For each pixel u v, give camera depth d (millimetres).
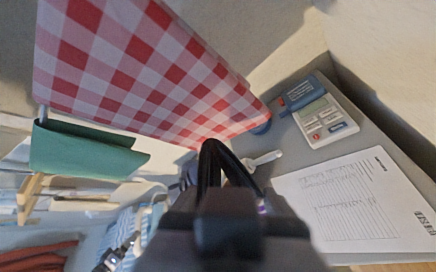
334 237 315
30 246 1407
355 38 268
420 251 240
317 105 390
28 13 260
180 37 182
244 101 275
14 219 1104
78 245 1615
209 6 295
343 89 531
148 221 758
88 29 164
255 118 319
